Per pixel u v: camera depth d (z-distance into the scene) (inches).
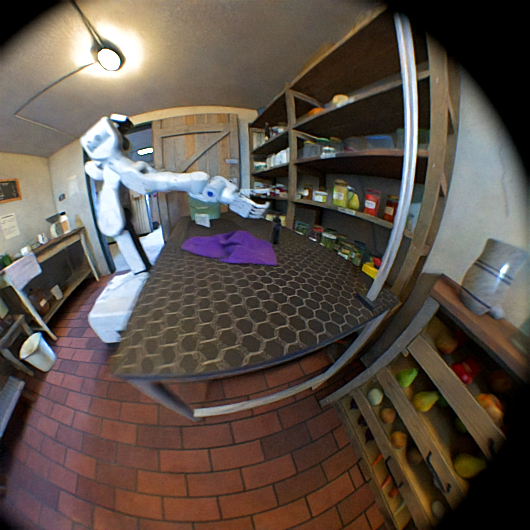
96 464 8.57
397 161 6.89
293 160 28.72
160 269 16.26
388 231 18.37
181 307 10.82
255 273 14.65
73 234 48.54
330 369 19.84
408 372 7.08
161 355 7.40
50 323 39.53
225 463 14.18
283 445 15.99
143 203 141.14
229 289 12.54
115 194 20.52
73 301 54.25
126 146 18.21
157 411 22.72
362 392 12.54
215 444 17.60
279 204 64.23
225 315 10.02
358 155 11.74
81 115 17.15
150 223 156.42
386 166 9.96
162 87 20.56
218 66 14.02
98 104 16.72
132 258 30.29
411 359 9.66
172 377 6.66
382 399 10.92
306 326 8.66
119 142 12.70
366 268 11.64
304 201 29.82
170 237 28.13
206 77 18.90
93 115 20.86
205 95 29.50
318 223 40.24
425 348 4.99
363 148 15.79
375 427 7.58
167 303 11.23
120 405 22.08
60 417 13.36
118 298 32.58
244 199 19.95
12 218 18.63
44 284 41.89
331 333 7.86
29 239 30.59
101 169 23.98
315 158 21.13
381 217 19.24
